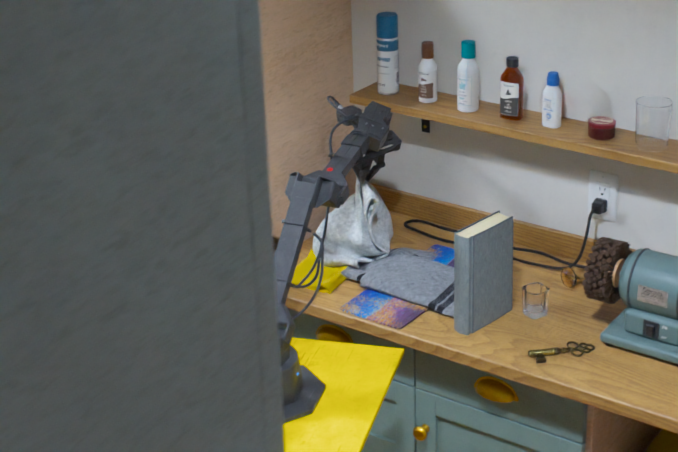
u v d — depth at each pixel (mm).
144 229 605
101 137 569
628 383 2419
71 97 549
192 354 655
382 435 2822
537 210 2935
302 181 2427
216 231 652
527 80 2835
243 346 692
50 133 543
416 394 2714
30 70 526
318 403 2337
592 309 2689
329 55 2991
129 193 592
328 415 2300
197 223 638
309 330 2825
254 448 720
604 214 2835
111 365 604
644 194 2770
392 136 2794
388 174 3138
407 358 2694
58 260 561
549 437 2556
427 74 2866
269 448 737
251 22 646
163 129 603
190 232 635
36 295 554
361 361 2474
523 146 2898
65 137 550
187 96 613
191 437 668
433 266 2826
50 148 544
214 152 638
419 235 3027
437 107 2867
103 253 585
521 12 2786
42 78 533
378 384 2397
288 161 2934
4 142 522
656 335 2496
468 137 2972
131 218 596
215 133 636
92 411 599
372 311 2672
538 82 2821
